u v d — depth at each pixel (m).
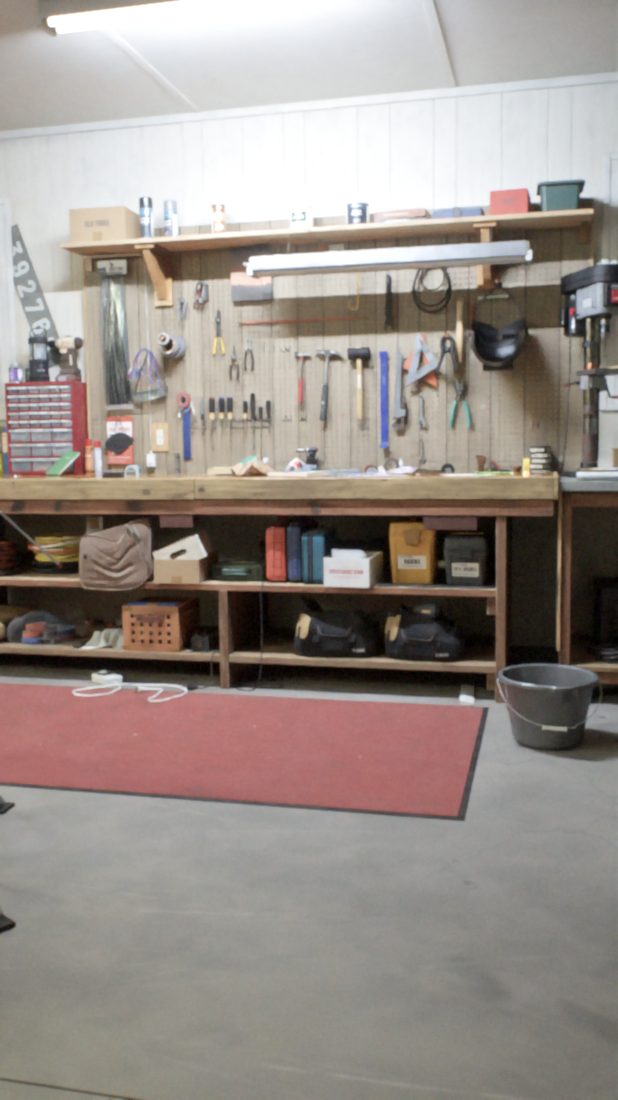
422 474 4.311
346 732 3.648
